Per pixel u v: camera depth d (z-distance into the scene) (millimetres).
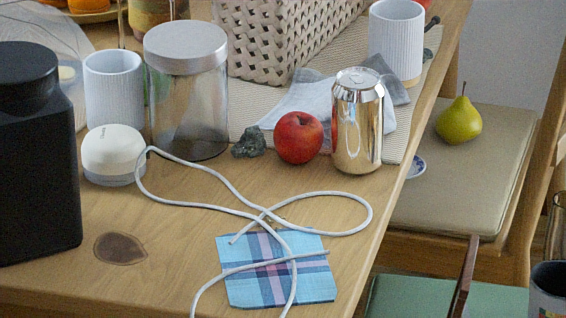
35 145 1751
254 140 2024
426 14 2404
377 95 1929
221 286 1779
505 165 2536
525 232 2354
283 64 2171
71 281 1788
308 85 2165
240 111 2132
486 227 2378
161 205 1929
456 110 2565
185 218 1903
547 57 3065
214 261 1823
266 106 2145
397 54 2149
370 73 1956
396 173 1995
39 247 1815
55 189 1790
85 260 1825
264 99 2163
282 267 1805
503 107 2707
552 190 2731
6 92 1711
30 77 1717
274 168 2005
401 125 2096
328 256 1832
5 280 1790
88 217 1905
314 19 2240
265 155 2034
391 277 2263
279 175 1990
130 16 2304
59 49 2288
